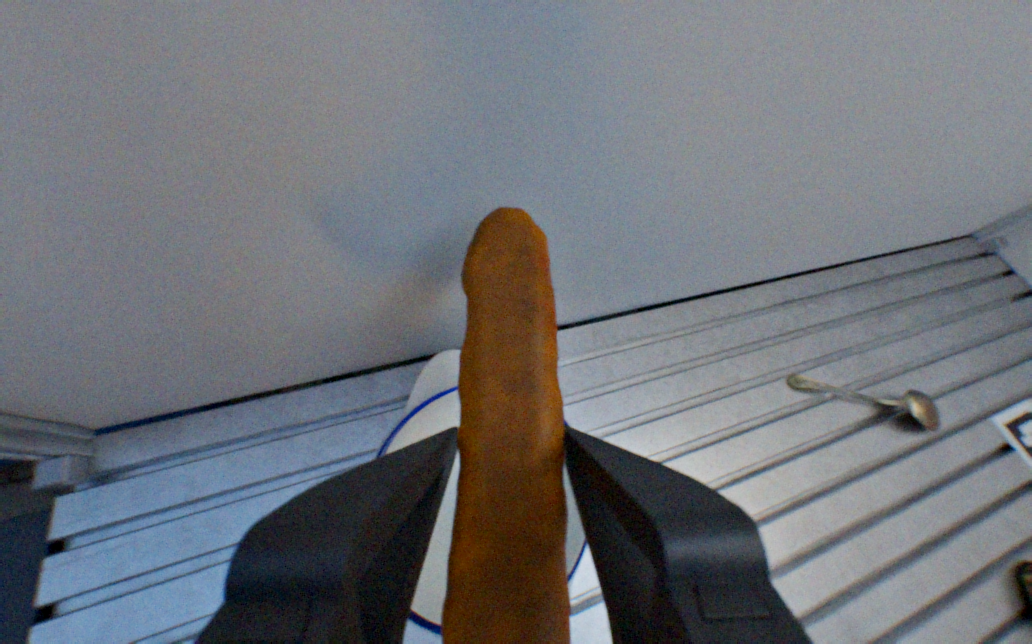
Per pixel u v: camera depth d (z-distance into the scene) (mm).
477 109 136
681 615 58
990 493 383
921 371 441
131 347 200
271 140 123
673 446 346
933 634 312
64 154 109
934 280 520
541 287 134
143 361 215
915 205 380
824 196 294
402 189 159
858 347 456
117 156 113
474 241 145
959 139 276
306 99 115
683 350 395
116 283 158
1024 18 180
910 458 385
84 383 217
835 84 182
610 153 177
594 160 178
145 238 142
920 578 331
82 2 83
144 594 240
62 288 151
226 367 250
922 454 389
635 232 254
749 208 273
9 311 154
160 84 101
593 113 153
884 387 420
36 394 212
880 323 464
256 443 299
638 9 121
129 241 141
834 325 465
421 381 226
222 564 253
